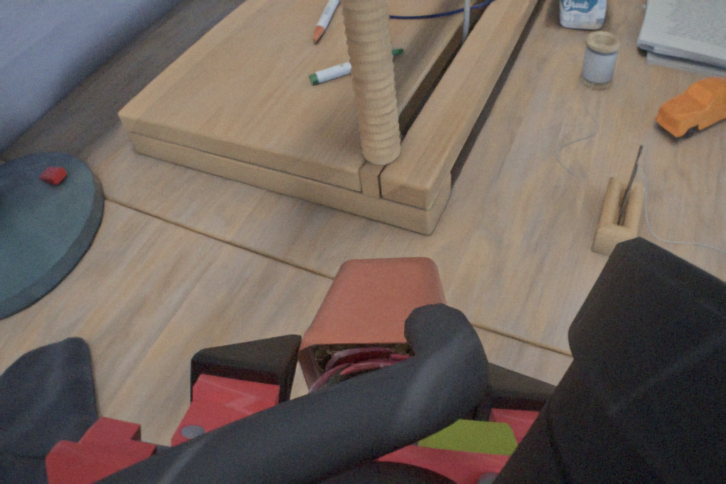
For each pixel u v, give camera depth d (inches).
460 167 15.73
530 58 18.97
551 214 14.25
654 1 19.68
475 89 15.21
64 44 20.54
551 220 14.12
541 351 11.77
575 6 19.17
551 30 20.10
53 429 11.20
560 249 13.49
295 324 12.93
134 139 17.23
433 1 18.85
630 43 19.14
